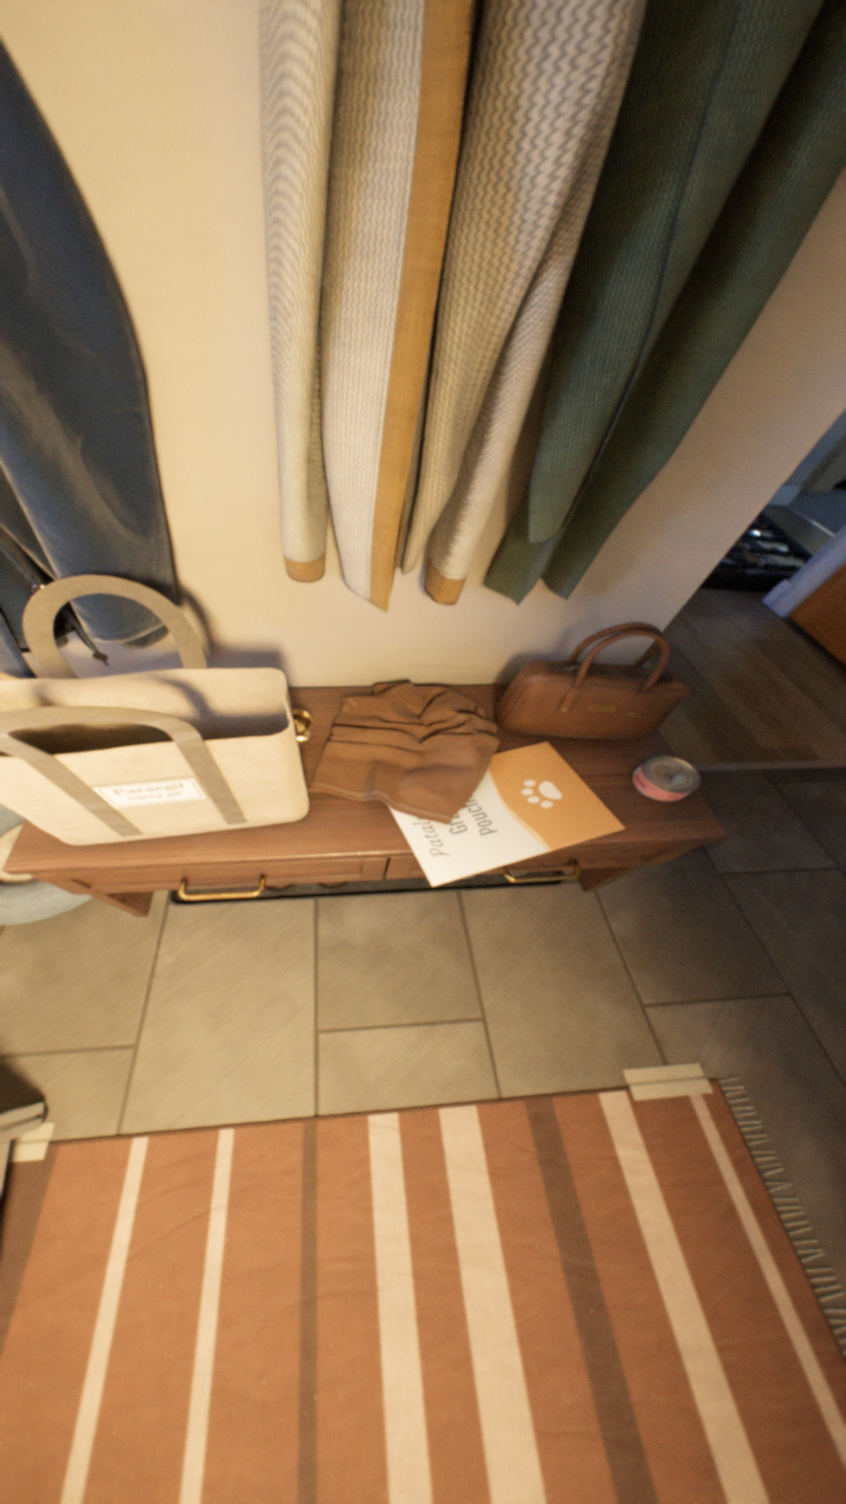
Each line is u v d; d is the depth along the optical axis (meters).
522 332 0.363
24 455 0.401
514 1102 0.842
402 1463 0.593
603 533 0.598
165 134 0.344
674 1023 0.945
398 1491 0.579
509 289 0.343
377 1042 0.897
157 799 0.564
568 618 0.813
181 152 0.352
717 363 0.426
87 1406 0.609
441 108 0.256
